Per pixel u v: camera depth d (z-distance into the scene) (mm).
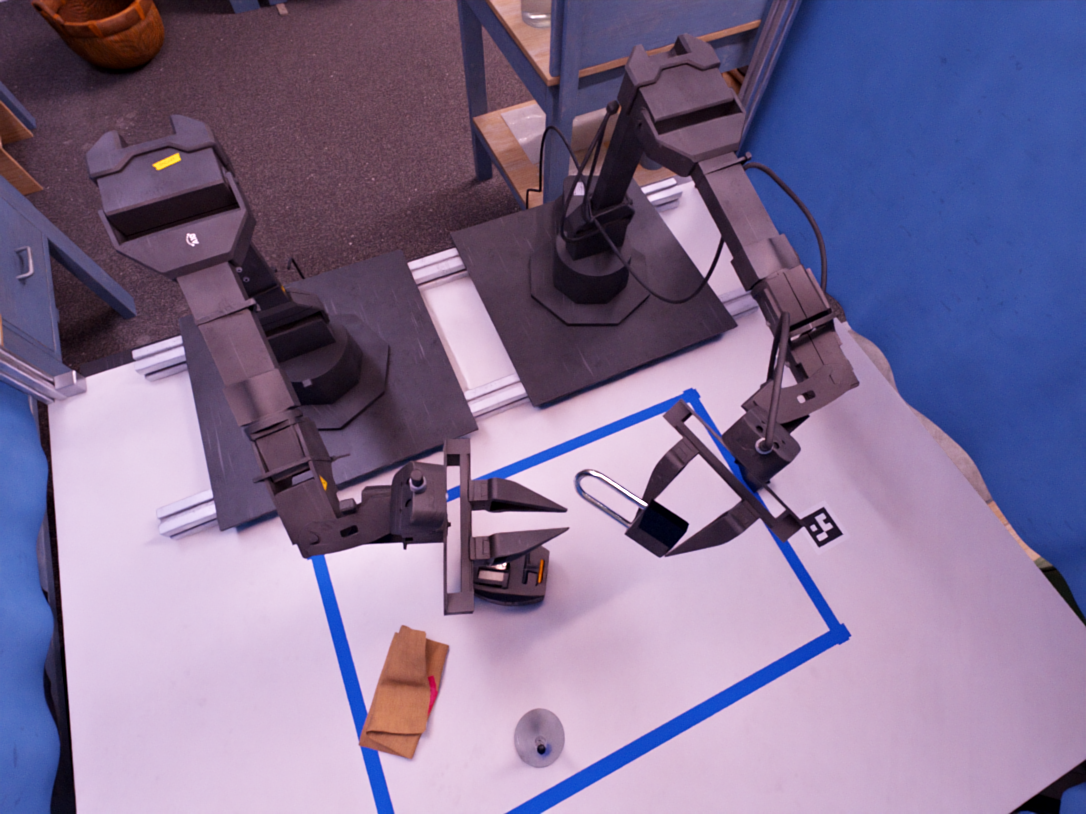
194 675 707
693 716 705
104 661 711
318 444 486
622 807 661
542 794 663
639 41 1267
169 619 735
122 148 436
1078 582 779
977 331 764
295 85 2502
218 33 2651
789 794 672
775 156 988
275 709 693
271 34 2661
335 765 669
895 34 727
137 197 424
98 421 855
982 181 698
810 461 865
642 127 525
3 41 2571
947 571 797
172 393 881
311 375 760
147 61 2487
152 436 847
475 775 670
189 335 875
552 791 665
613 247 745
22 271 1390
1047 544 788
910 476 860
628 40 1251
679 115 519
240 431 807
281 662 717
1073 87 584
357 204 2197
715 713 707
